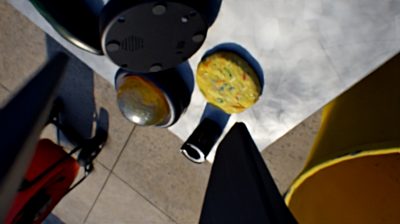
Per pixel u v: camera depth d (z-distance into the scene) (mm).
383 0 221
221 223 86
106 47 274
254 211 76
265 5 265
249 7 273
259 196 76
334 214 586
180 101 369
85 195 2964
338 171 630
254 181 79
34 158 1866
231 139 95
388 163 702
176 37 286
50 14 350
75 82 1782
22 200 1740
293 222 73
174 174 1885
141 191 2277
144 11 251
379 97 399
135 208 2544
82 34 362
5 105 58
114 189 2510
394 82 403
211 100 351
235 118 368
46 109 65
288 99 314
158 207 2307
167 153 1775
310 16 253
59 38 440
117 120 1817
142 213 2538
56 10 350
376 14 229
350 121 407
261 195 75
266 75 309
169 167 1862
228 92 329
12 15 1671
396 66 426
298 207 504
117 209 2771
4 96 2421
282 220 71
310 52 272
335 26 248
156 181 2060
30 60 1877
